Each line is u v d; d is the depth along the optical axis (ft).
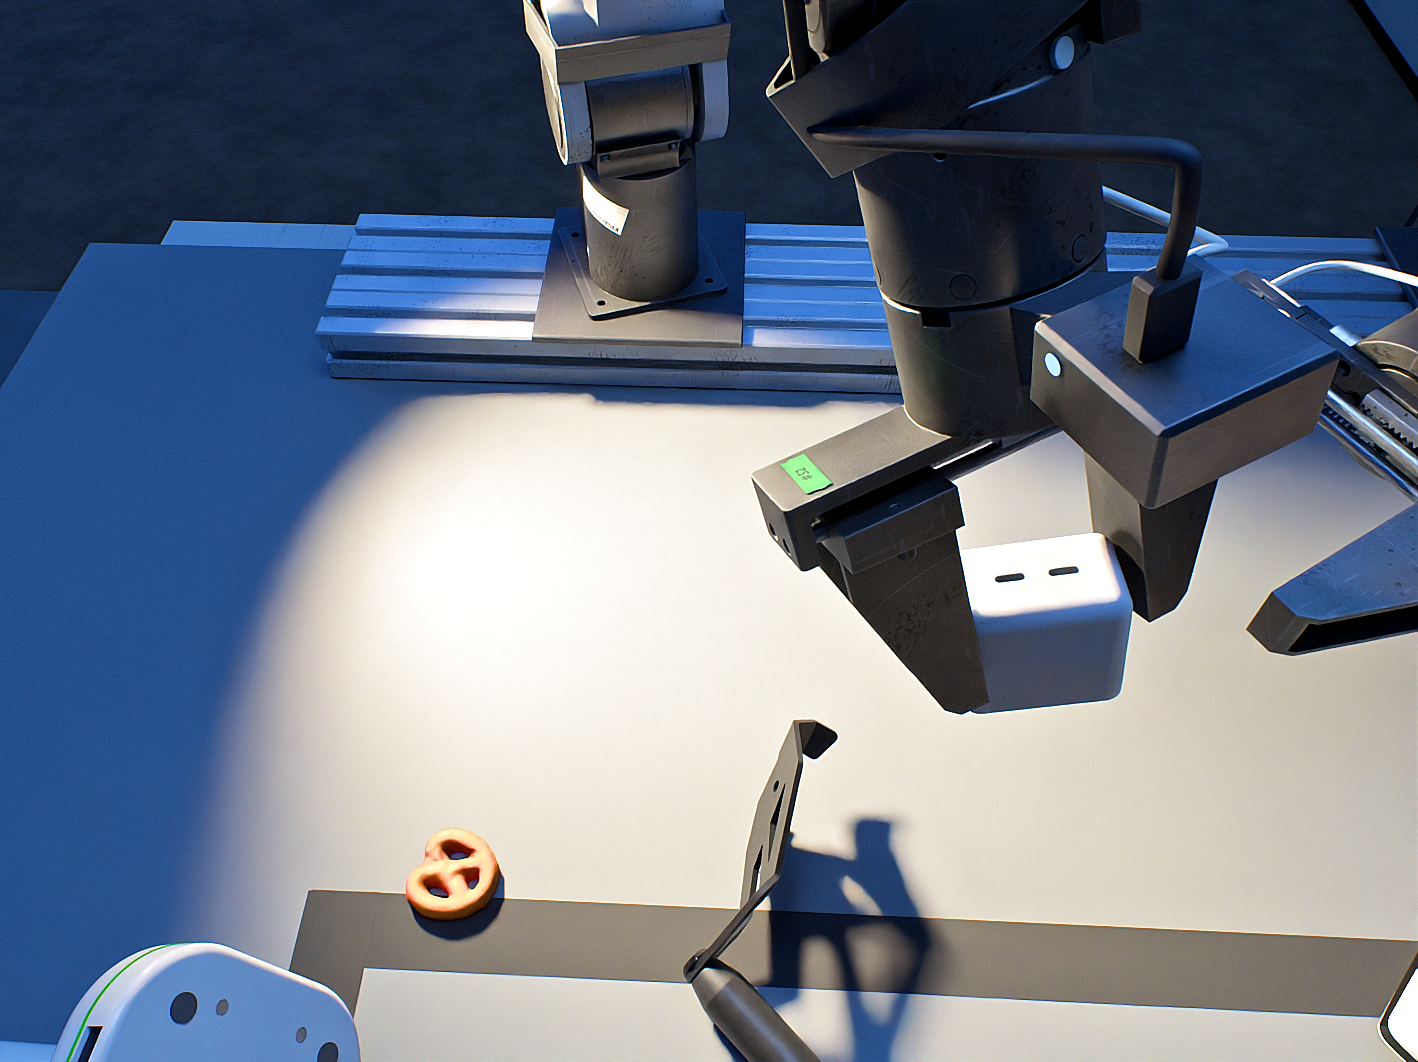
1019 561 1.089
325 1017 1.375
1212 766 1.721
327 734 1.753
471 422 2.175
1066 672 1.106
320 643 1.858
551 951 1.544
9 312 6.309
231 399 2.213
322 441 2.142
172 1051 1.184
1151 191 7.188
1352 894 1.597
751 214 7.029
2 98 7.844
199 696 1.795
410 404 2.205
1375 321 2.168
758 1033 1.404
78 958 1.538
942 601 0.996
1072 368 0.714
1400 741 1.749
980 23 0.716
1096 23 0.773
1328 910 1.583
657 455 2.122
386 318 2.169
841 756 1.731
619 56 1.748
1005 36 0.721
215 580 1.938
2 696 1.794
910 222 0.814
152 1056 1.162
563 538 1.997
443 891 1.597
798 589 1.928
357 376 2.240
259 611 1.897
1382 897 1.595
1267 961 1.538
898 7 0.734
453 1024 1.486
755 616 1.893
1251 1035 1.479
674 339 2.105
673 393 2.225
